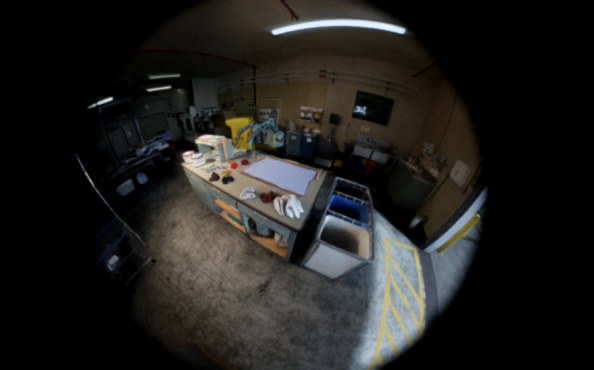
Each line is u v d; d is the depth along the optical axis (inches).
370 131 105.81
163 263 39.79
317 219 71.31
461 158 25.95
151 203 71.89
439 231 34.16
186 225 61.32
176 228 58.31
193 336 19.10
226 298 34.68
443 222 34.73
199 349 13.82
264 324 28.16
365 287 36.91
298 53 87.91
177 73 94.85
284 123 156.26
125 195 74.58
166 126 200.85
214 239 56.67
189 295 32.05
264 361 16.43
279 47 77.21
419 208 58.17
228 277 42.03
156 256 41.37
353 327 24.26
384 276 38.89
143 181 93.15
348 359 13.99
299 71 102.06
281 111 148.35
